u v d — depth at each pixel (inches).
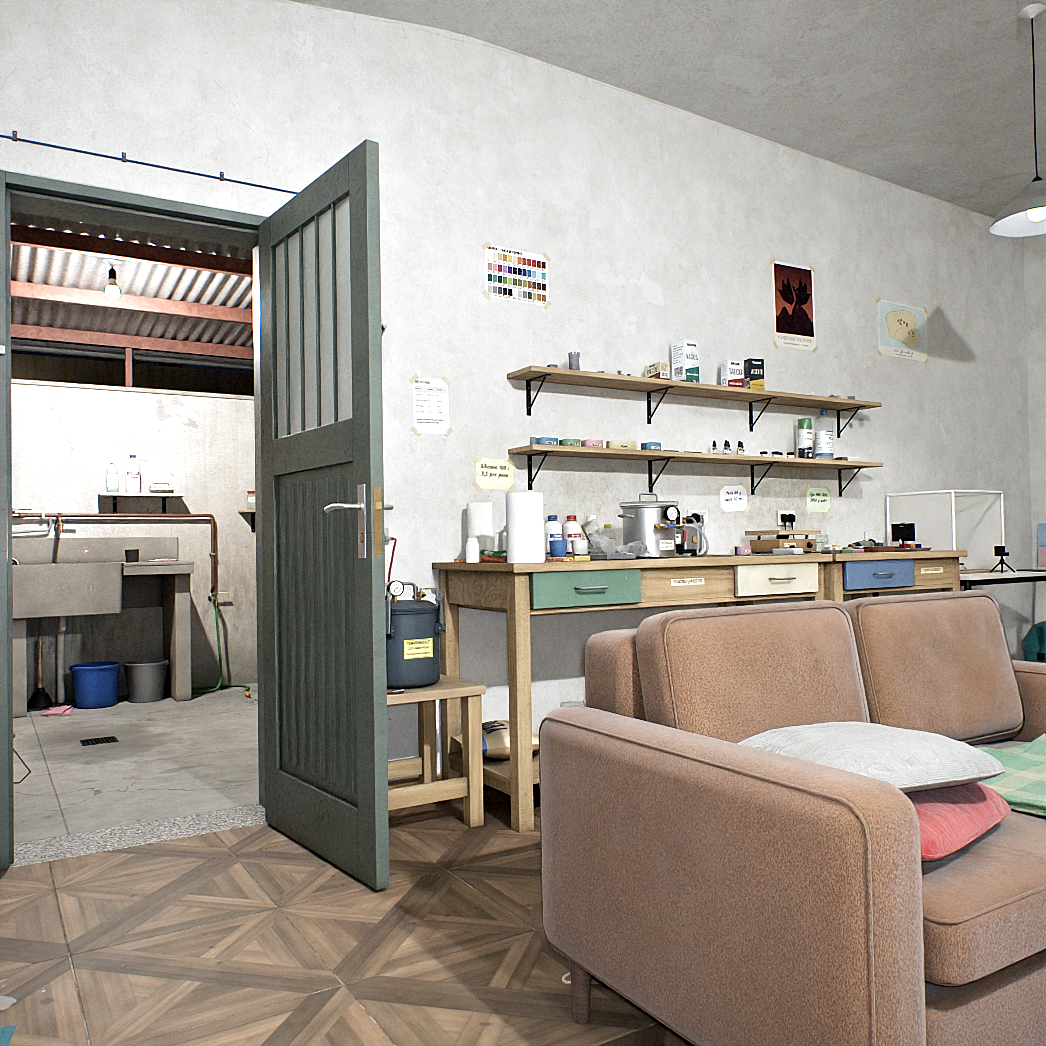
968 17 132.57
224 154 117.83
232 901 91.86
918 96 155.22
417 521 130.88
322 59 125.26
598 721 63.36
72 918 88.29
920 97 155.56
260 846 108.81
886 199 189.79
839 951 44.14
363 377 95.31
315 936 83.19
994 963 46.86
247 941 82.38
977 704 79.88
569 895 64.01
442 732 130.63
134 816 122.17
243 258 189.99
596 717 64.24
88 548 222.72
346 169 98.47
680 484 157.53
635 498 152.18
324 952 79.85
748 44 139.74
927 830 50.93
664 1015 55.59
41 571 199.24
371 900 91.47
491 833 112.19
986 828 54.12
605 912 60.57
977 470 204.26
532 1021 67.62
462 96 136.79
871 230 186.91
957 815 53.15
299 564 109.47
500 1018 68.13
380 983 73.96
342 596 100.36
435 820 117.95
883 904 43.26
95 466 224.78
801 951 46.04
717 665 65.39
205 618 237.62
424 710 126.54
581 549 134.60
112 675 210.02
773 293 171.06
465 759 115.54
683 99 156.55
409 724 129.32
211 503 239.25
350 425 97.76
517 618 112.77
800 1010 46.04
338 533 100.86
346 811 98.63
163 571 212.53
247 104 119.60
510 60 141.51
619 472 150.54
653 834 56.27
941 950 45.75
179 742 169.29
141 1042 65.70
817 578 140.82
